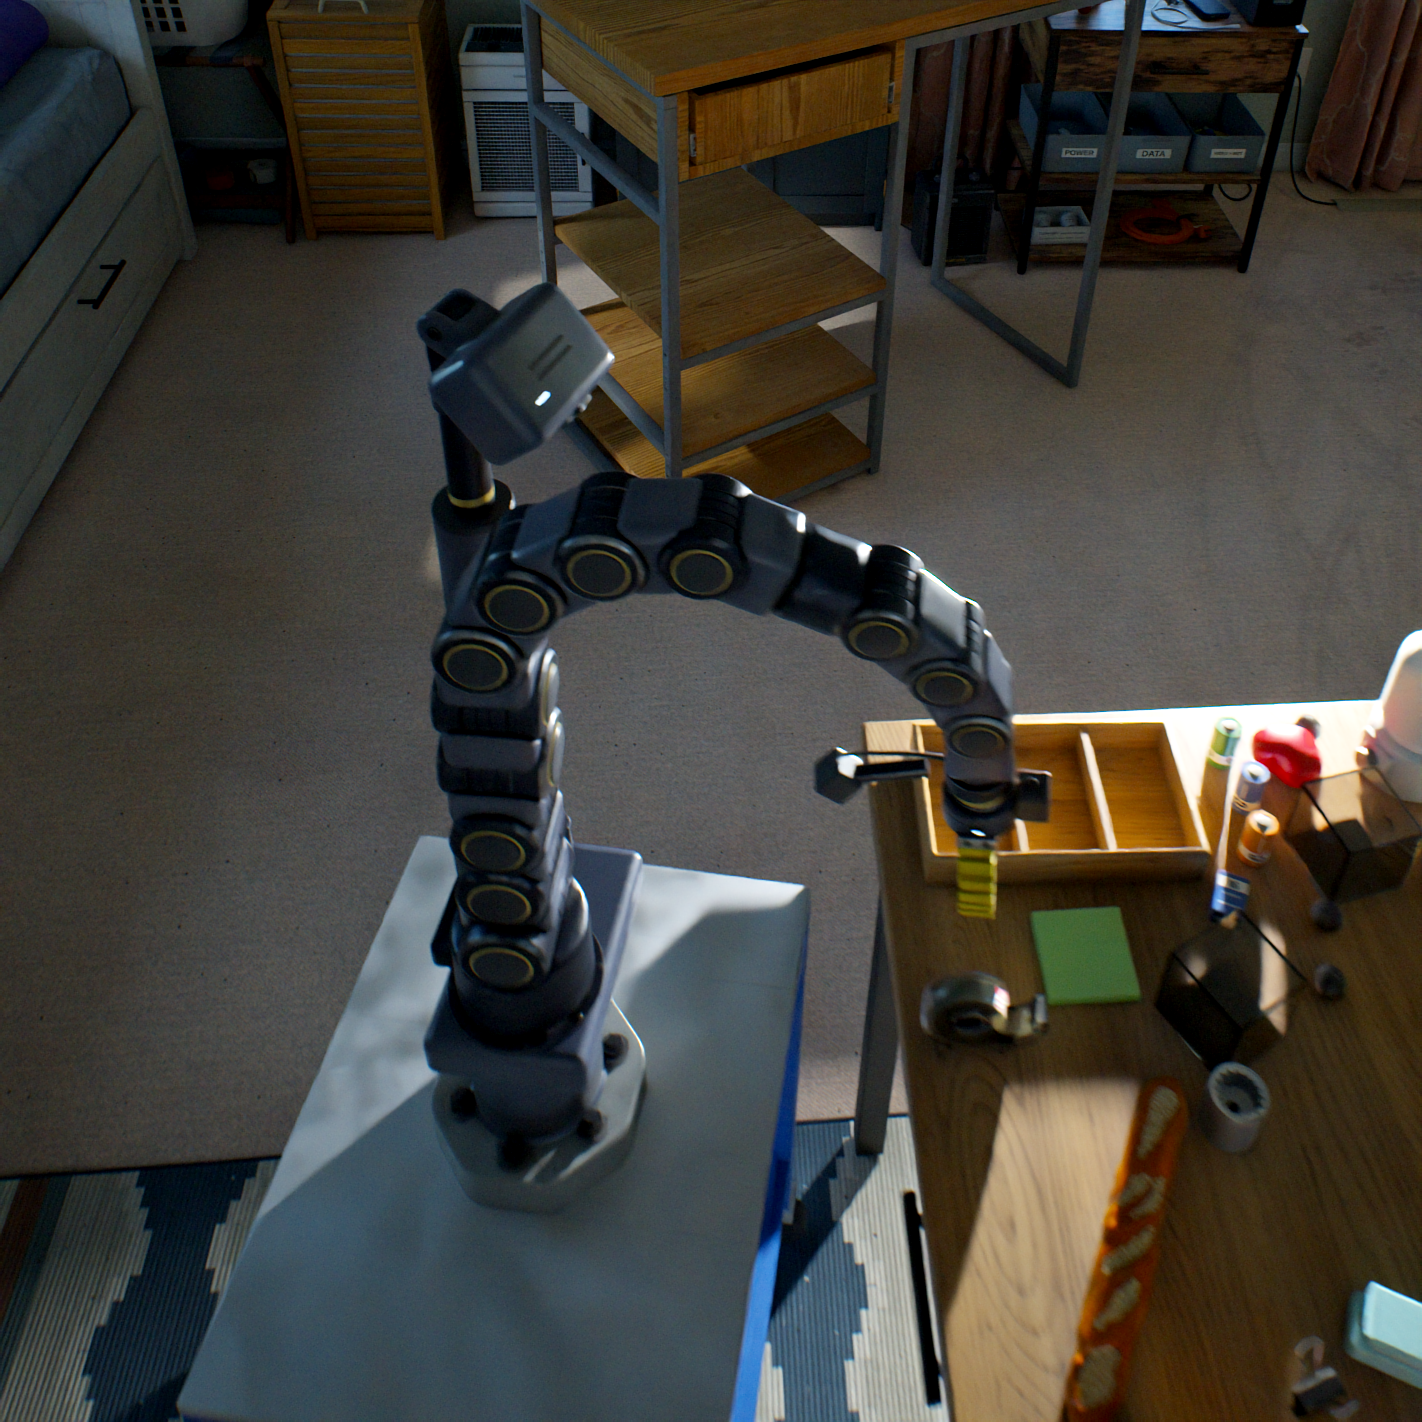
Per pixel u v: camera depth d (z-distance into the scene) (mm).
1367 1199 1049
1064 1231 1019
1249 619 2575
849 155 3516
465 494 903
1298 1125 1091
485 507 915
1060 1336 964
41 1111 1753
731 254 2630
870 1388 1556
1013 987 1172
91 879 2017
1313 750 1346
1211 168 3435
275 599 2483
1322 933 1229
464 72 3368
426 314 827
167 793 2143
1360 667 2492
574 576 772
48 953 1923
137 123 3077
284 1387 979
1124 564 2677
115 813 2109
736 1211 1089
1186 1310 982
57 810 2108
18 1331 1556
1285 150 4046
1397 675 1314
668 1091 1161
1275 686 2444
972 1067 1115
